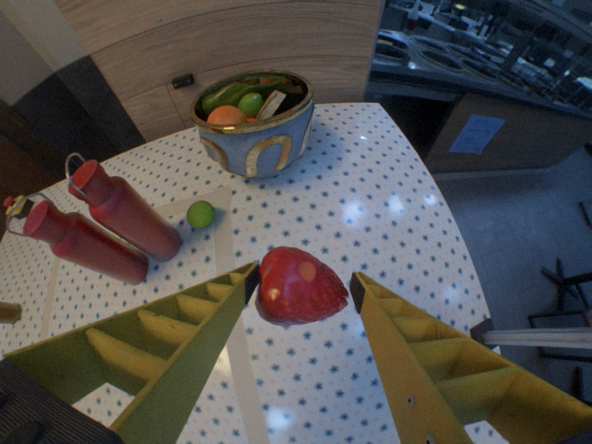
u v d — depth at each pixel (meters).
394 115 1.423
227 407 0.246
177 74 0.415
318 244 0.366
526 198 1.423
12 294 0.301
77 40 0.608
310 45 0.421
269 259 0.094
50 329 0.273
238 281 0.080
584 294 0.944
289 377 0.271
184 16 0.291
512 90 0.767
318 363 0.280
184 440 0.212
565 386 0.680
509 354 0.856
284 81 0.347
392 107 1.348
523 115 0.856
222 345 0.058
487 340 0.250
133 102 0.437
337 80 0.533
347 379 0.266
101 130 1.153
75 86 0.800
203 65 0.416
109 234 0.255
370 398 0.249
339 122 0.512
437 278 0.330
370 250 0.359
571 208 1.369
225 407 0.245
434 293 0.318
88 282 0.329
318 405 0.249
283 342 0.297
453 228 0.373
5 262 0.343
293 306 0.080
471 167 1.408
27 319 0.276
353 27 0.377
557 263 1.099
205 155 0.469
